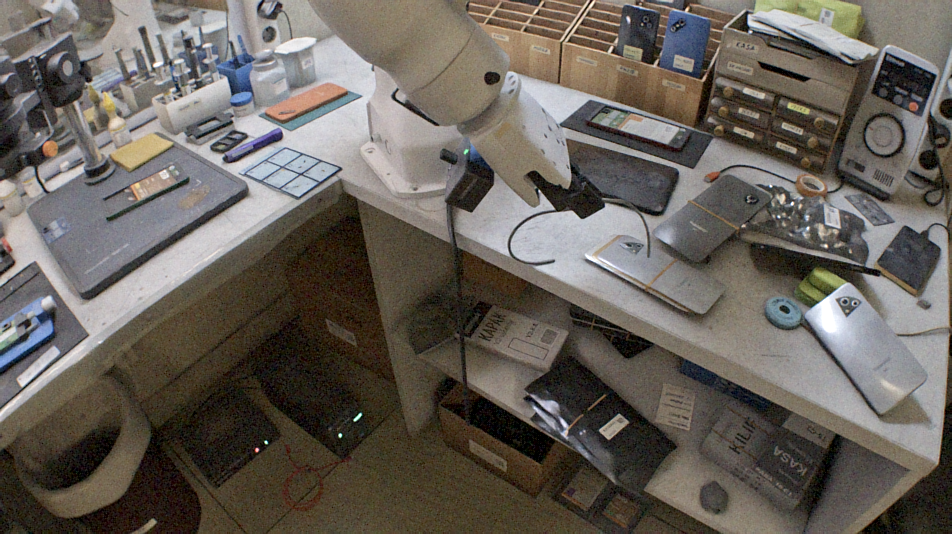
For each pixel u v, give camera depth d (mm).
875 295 588
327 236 1470
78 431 974
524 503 1171
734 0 863
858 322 512
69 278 615
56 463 906
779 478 711
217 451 1215
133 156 838
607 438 814
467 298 1084
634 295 600
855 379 487
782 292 597
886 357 478
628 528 1111
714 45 864
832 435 755
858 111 729
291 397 1217
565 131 878
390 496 1187
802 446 746
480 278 1108
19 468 764
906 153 690
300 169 806
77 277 618
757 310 578
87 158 768
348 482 1212
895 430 448
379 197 754
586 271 631
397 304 1010
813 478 767
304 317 1478
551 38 991
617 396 877
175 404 1327
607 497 1169
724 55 785
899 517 619
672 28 829
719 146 846
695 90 850
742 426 803
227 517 1130
